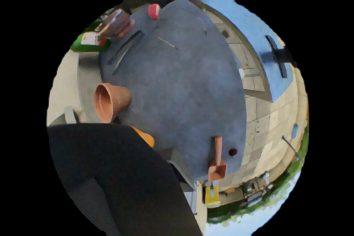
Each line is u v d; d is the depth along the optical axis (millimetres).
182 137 267
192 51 157
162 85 208
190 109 225
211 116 223
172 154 242
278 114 751
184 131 257
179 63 177
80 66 82
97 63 171
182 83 199
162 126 261
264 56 89
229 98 192
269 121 874
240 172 1517
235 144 248
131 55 174
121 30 97
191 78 190
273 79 112
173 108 231
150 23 113
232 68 156
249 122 987
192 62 171
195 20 100
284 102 589
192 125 244
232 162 288
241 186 1855
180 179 344
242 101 187
